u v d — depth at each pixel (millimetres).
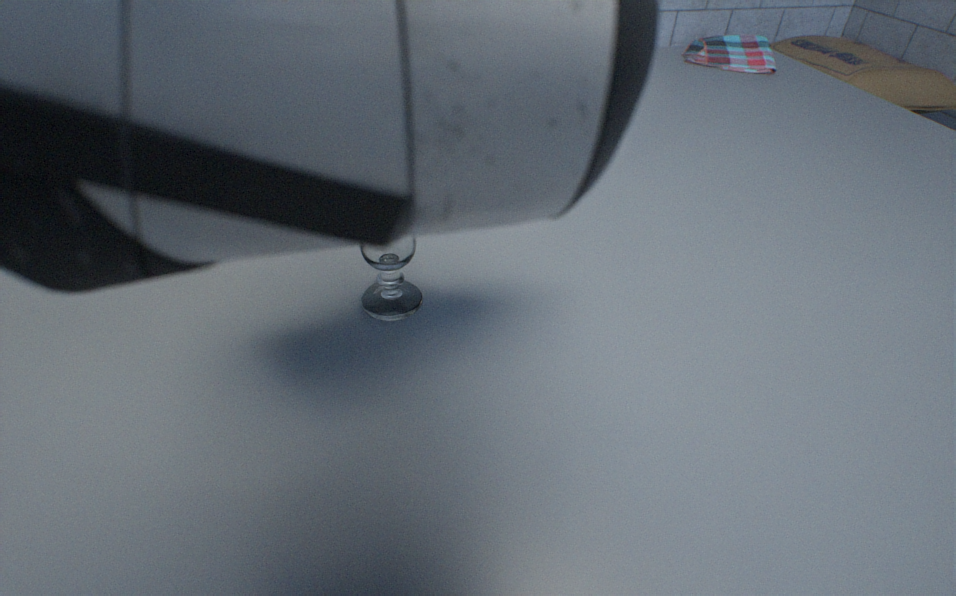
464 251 512
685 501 317
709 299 462
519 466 334
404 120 116
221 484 321
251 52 104
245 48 104
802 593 279
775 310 452
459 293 463
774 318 444
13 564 284
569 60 118
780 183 628
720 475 331
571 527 304
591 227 548
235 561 287
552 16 115
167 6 100
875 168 663
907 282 485
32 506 309
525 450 343
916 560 293
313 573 283
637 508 313
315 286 467
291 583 279
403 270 487
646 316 444
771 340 424
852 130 754
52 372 387
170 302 448
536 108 121
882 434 357
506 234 535
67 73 99
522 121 122
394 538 298
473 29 112
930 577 286
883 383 391
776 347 418
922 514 313
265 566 285
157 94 103
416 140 119
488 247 517
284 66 106
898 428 360
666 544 297
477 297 459
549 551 293
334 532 300
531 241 527
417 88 113
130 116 104
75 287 133
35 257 117
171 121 106
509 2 112
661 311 449
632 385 386
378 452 340
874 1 1915
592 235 537
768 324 439
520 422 359
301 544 294
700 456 341
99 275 129
